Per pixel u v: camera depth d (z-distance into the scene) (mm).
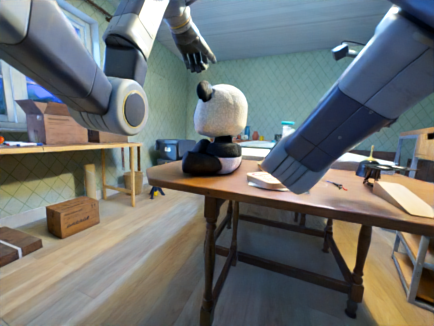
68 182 1842
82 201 1548
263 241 1461
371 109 182
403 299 981
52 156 1689
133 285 988
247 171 647
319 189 459
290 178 283
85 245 1308
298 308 900
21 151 1057
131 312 841
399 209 348
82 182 1975
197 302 906
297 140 252
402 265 1160
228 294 960
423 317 884
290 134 284
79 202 1526
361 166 644
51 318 798
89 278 1021
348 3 1910
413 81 154
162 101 3145
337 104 198
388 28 150
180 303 897
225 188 431
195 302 906
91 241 1357
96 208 1579
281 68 3172
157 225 1635
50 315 811
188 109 3949
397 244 1291
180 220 1748
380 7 1945
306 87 3066
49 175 1682
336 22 2227
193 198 2357
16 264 1098
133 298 912
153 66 2849
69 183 1852
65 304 864
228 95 510
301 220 1430
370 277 1128
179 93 3630
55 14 159
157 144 2725
